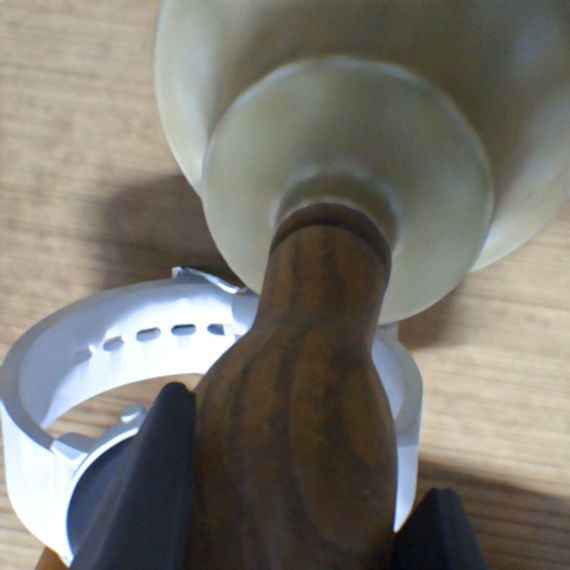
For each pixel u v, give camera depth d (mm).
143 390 303
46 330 267
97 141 278
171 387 141
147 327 285
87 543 137
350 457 143
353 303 178
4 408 244
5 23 270
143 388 303
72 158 281
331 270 182
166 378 301
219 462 139
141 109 274
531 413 292
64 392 277
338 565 134
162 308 284
